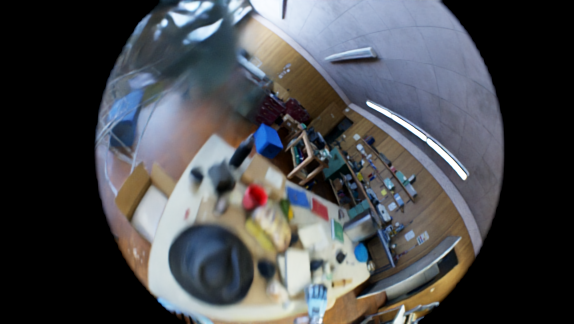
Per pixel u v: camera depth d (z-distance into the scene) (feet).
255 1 6.226
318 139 9.014
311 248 2.020
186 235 0.793
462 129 2.118
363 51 5.417
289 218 2.201
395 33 2.534
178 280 0.312
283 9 6.201
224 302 0.463
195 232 0.914
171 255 0.469
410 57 2.966
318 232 2.486
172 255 0.479
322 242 2.322
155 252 0.327
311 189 9.262
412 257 4.069
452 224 2.813
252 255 1.267
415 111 5.605
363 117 15.699
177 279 0.312
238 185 1.990
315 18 5.617
